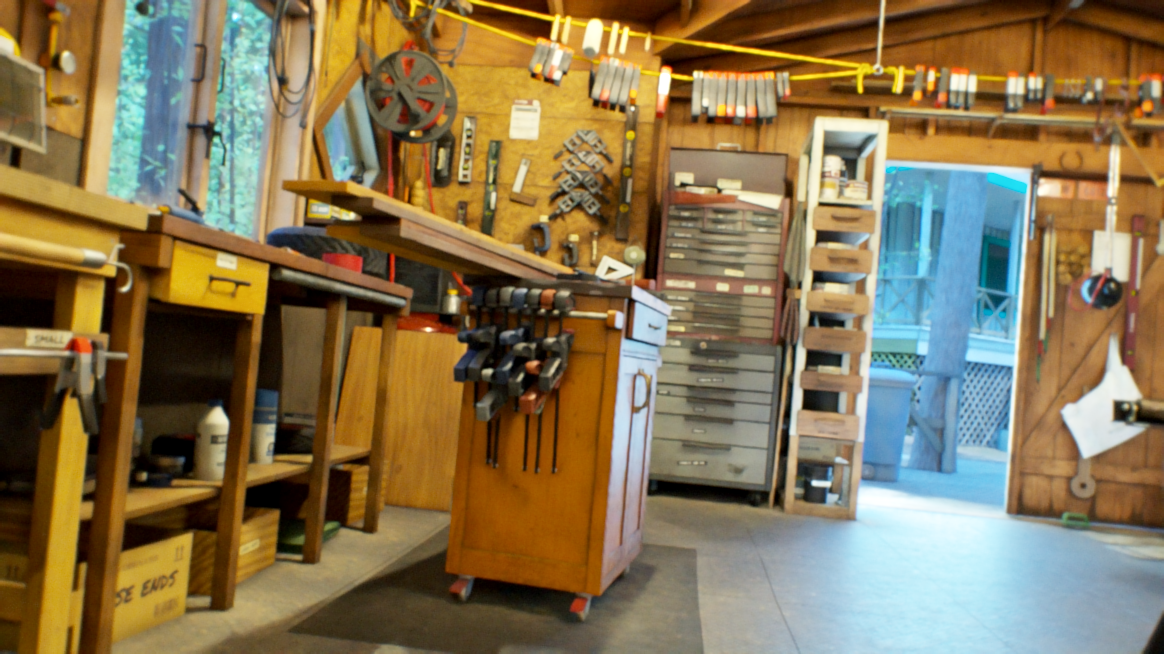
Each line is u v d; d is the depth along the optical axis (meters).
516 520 2.347
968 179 7.776
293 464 2.634
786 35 4.774
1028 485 5.129
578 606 2.260
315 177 3.483
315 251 2.835
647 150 4.644
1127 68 5.125
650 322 2.586
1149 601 3.170
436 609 2.299
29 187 1.330
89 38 2.152
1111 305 4.784
